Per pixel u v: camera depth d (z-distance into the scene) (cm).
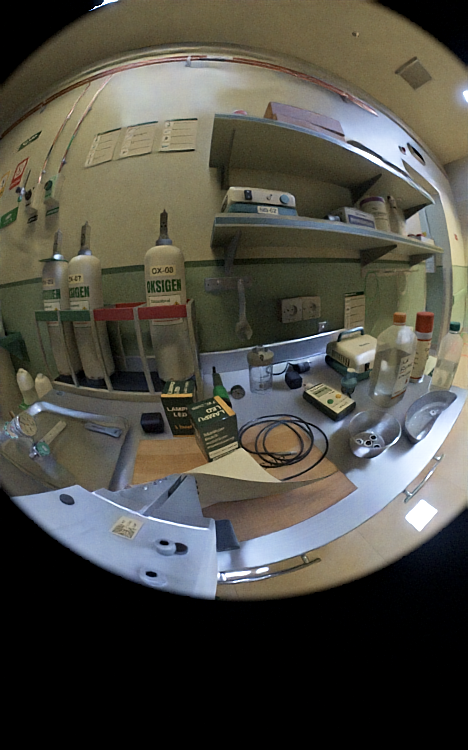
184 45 46.0
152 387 38.8
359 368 39.8
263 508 11.5
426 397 21.3
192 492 5.4
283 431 28.7
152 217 54.1
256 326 62.9
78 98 35.0
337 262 70.1
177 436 27.3
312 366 56.7
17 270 37.9
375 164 47.1
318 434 26.2
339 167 54.9
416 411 20.6
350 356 43.2
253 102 60.3
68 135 39.4
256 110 60.7
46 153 36.6
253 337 62.8
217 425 21.0
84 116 40.2
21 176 32.1
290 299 61.3
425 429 14.6
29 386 29.8
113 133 46.6
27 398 26.5
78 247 47.6
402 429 18.6
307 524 7.5
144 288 54.3
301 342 64.1
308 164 55.9
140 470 16.4
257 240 51.5
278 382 49.5
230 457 20.1
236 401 41.5
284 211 38.8
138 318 38.0
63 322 35.7
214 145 45.0
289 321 61.3
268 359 42.9
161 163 53.5
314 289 67.7
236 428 22.8
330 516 7.7
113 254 51.4
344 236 46.4
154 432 27.7
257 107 60.8
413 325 89.5
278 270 64.1
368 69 53.7
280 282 64.4
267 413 35.7
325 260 68.6
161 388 41.5
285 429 29.2
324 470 16.8
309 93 68.1
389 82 56.9
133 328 53.6
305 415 33.0
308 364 53.1
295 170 61.0
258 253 62.4
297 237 48.8
